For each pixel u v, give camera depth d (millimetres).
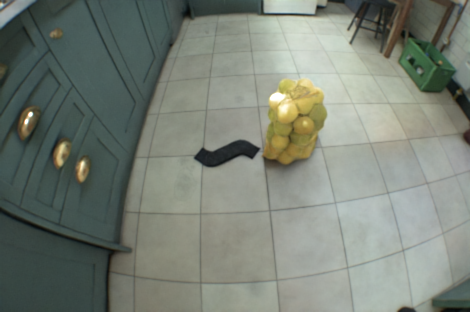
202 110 1196
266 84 1319
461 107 1229
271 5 1846
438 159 975
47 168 386
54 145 421
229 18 1930
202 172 970
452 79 1292
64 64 445
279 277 699
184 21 1940
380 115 1172
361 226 802
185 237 792
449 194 840
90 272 525
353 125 1126
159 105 1228
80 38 508
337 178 943
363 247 746
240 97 1252
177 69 1435
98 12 570
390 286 626
